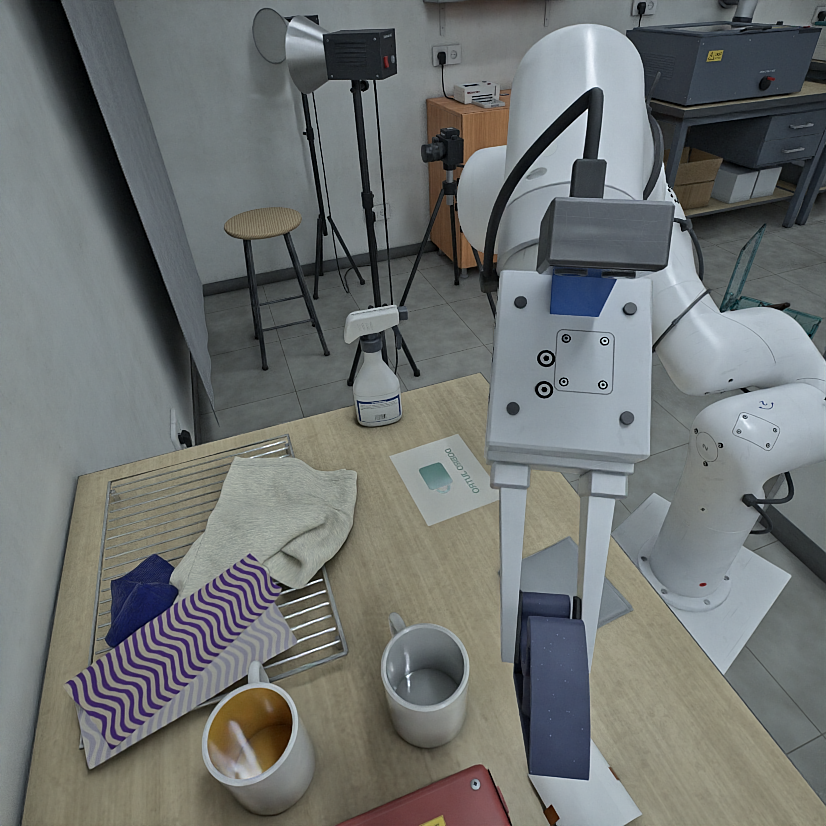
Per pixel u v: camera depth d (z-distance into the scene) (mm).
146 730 518
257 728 526
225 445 872
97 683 537
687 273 645
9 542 603
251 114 2599
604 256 185
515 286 254
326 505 729
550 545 692
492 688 558
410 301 2882
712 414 577
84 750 528
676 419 2052
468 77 2837
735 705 532
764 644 1367
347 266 3240
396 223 3192
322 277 3165
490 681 564
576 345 245
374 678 572
